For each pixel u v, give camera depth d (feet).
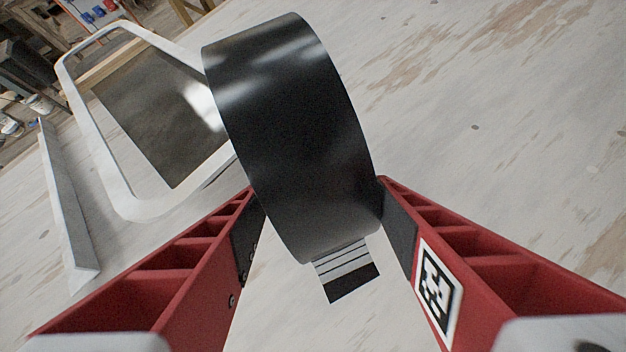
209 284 0.171
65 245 1.176
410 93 1.178
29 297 1.127
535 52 1.117
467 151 0.956
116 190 0.893
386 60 1.340
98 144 1.107
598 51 1.037
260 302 0.863
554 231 0.753
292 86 0.241
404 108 1.141
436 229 0.196
